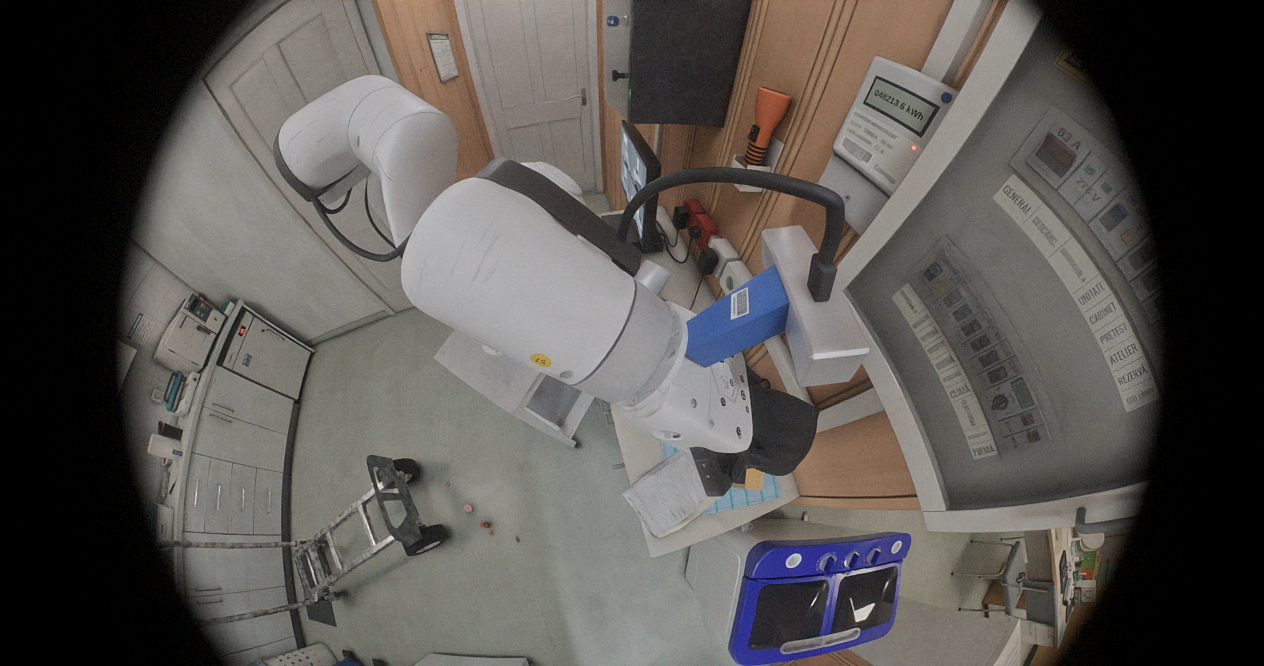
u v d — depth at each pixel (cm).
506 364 64.6
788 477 57.5
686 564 106.0
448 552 97.0
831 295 9.1
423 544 80.8
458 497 112.8
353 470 106.9
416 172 14.3
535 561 102.1
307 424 112.7
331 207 79.6
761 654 39.9
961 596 67.7
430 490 111.9
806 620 44.0
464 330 10.3
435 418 132.4
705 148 62.7
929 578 84.0
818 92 25.5
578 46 122.3
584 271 11.0
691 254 93.5
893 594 43.3
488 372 63.2
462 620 78.9
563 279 10.3
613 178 199.8
